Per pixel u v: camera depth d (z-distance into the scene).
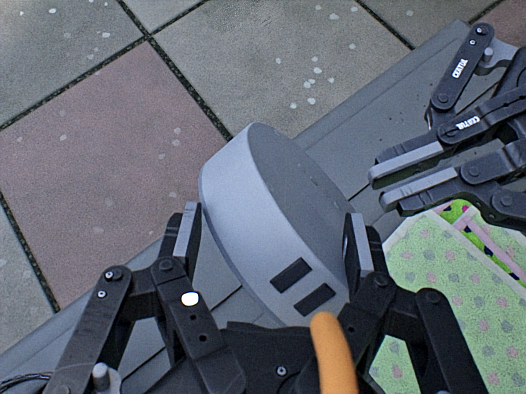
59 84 1.233
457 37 0.546
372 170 0.266
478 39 0.286
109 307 0.187
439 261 0.432
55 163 1.135
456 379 0.165
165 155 1.120
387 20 1.236
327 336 0.081
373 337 0.181
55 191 1.104
